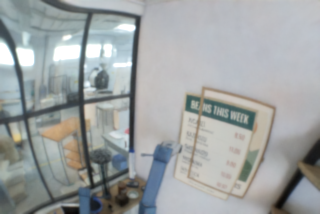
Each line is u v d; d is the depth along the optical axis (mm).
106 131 4912
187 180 1139
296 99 543
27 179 2129
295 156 583
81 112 1000
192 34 897
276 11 528
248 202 817
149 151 1367
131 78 1289
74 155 2998
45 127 4629
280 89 596
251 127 770
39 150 3216
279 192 658
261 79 681
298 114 548
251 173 798
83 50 873
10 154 2207
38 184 2095
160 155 733
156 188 737
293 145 583
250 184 795
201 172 1047
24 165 2465
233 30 704
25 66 4834
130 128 1421
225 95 850
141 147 1424
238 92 802
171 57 1041
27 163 2551
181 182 1203
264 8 549
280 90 598
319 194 568
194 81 973
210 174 1001
